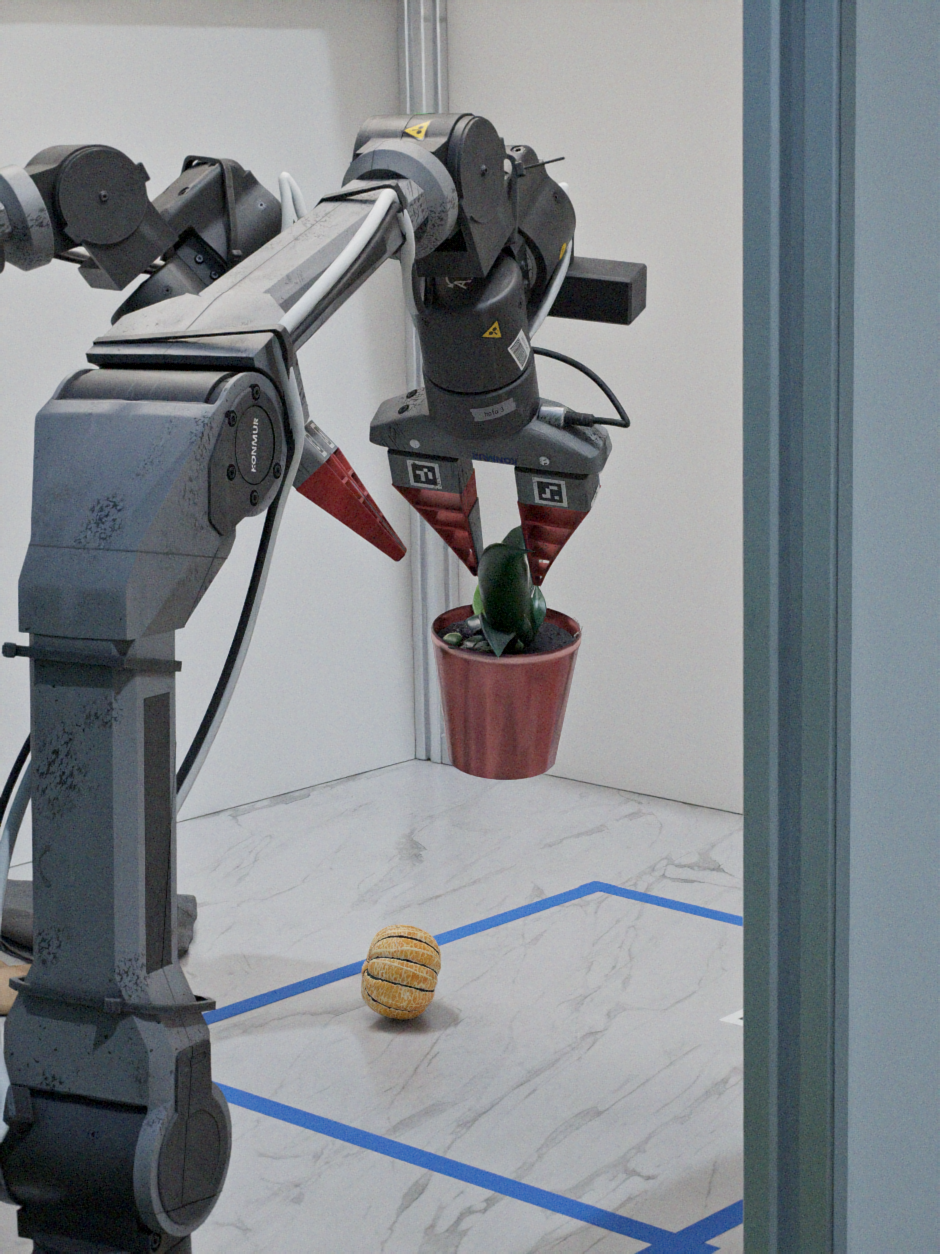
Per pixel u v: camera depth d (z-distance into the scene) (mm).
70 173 1357
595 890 1845
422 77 2118
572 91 2050
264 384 1036
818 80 622
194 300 1083
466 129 1222
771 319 642
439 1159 1367
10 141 1861
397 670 2218
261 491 1036
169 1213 1007
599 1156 1367
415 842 1982
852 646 640
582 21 2032
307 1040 1552
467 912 1801
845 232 623
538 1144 1385
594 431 1336
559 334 2098
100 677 991
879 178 625
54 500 1011
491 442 1339
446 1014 1593
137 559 987
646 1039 1542
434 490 1383
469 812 2066
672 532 2047
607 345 2064
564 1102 1444
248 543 2075
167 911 1022
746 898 676
